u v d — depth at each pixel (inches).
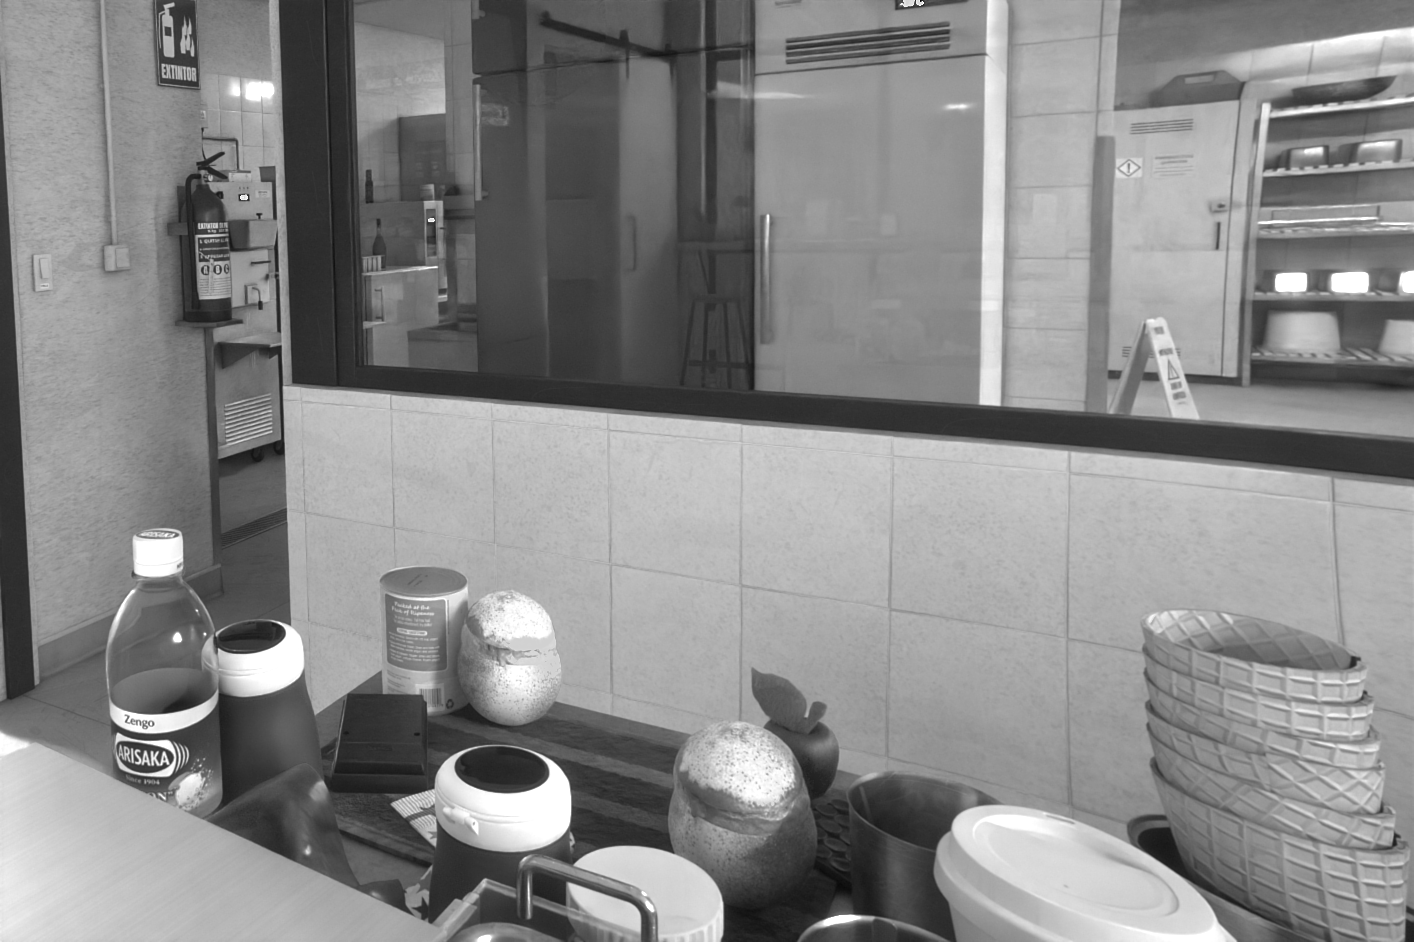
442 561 86.18
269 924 6.84
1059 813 63.54
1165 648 19.81
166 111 142.89
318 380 93.31
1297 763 19.00
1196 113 283.21
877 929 19.62
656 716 77.08
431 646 36.05
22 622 123.43
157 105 141.52
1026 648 63.49
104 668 130.02
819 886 26.53
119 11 135.76
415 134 316.37
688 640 75.23
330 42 89.76
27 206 124.89
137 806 8.27
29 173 125.02
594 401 79.29
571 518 79.48
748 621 72.74
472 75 165.25
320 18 89.84
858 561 68.41
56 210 128.33
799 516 70.25
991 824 20.54
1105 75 120.50
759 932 24.98
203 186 142.13
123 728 27.21
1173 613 20.86
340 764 31.73
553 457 79.85
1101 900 18.70
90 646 134.21
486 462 83.11
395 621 36.43
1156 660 20.11
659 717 76.95
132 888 7.26
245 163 262.81
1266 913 19.68
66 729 114.88
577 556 79.48
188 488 148.14
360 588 91.08
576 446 78.73
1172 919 18.44
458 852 21.87
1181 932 18.20
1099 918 18.22
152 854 7.64
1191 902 18.89
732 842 24.70
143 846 7.74
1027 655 63.50
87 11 131.53
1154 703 20.32
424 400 85.79
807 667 70.77
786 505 70.66
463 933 19.16
